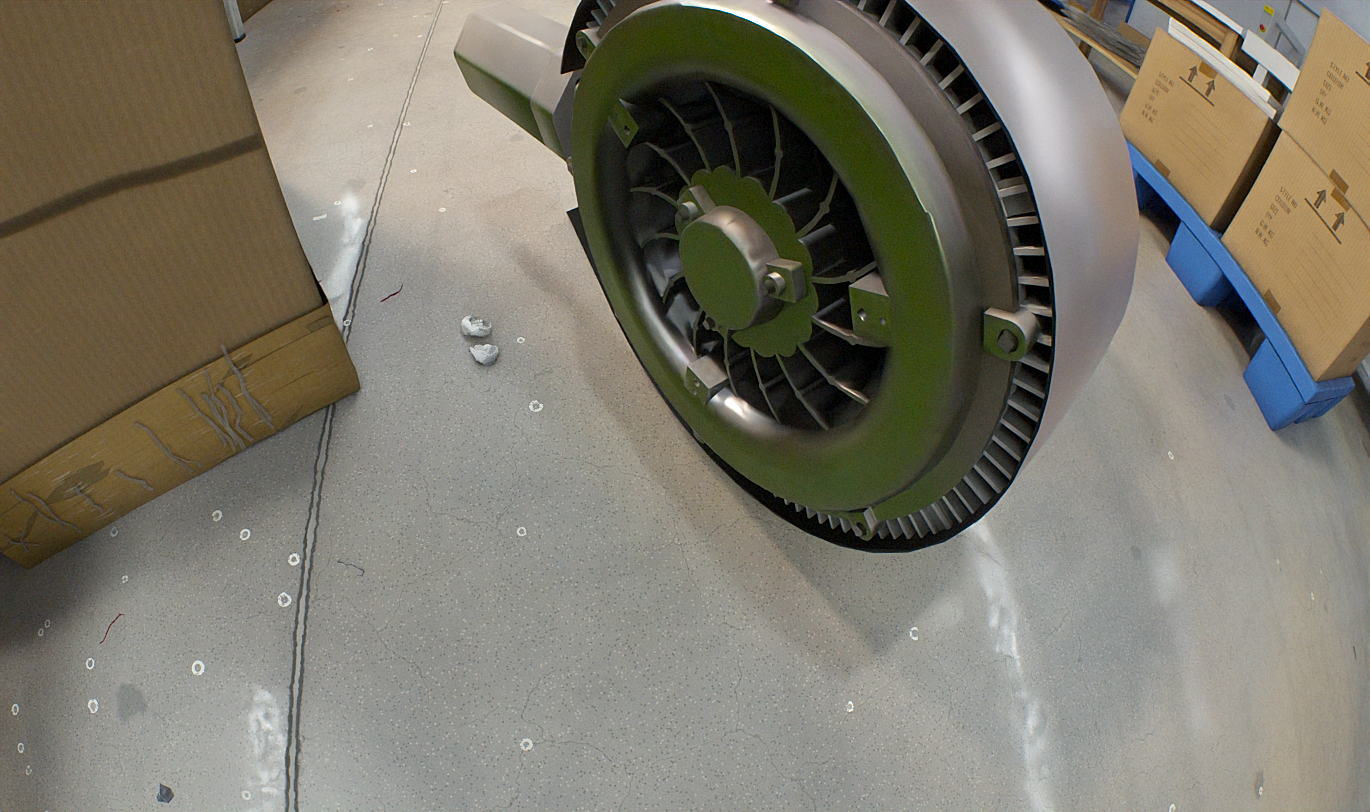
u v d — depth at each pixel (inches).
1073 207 6.07
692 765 13.77
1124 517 16.64
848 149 7.73
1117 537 16.18
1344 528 12.28
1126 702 12.32
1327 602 10.33
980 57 5.63
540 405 20.70
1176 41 19.63
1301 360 14.81
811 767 13.39
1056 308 6.09
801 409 14.25
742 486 18.11
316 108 36.27
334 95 37.41
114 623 15.89
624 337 22.46
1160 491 17.08
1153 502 16.82
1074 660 13.78
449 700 15.05
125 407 15.59
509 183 28.81
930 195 6.93
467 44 20.17
